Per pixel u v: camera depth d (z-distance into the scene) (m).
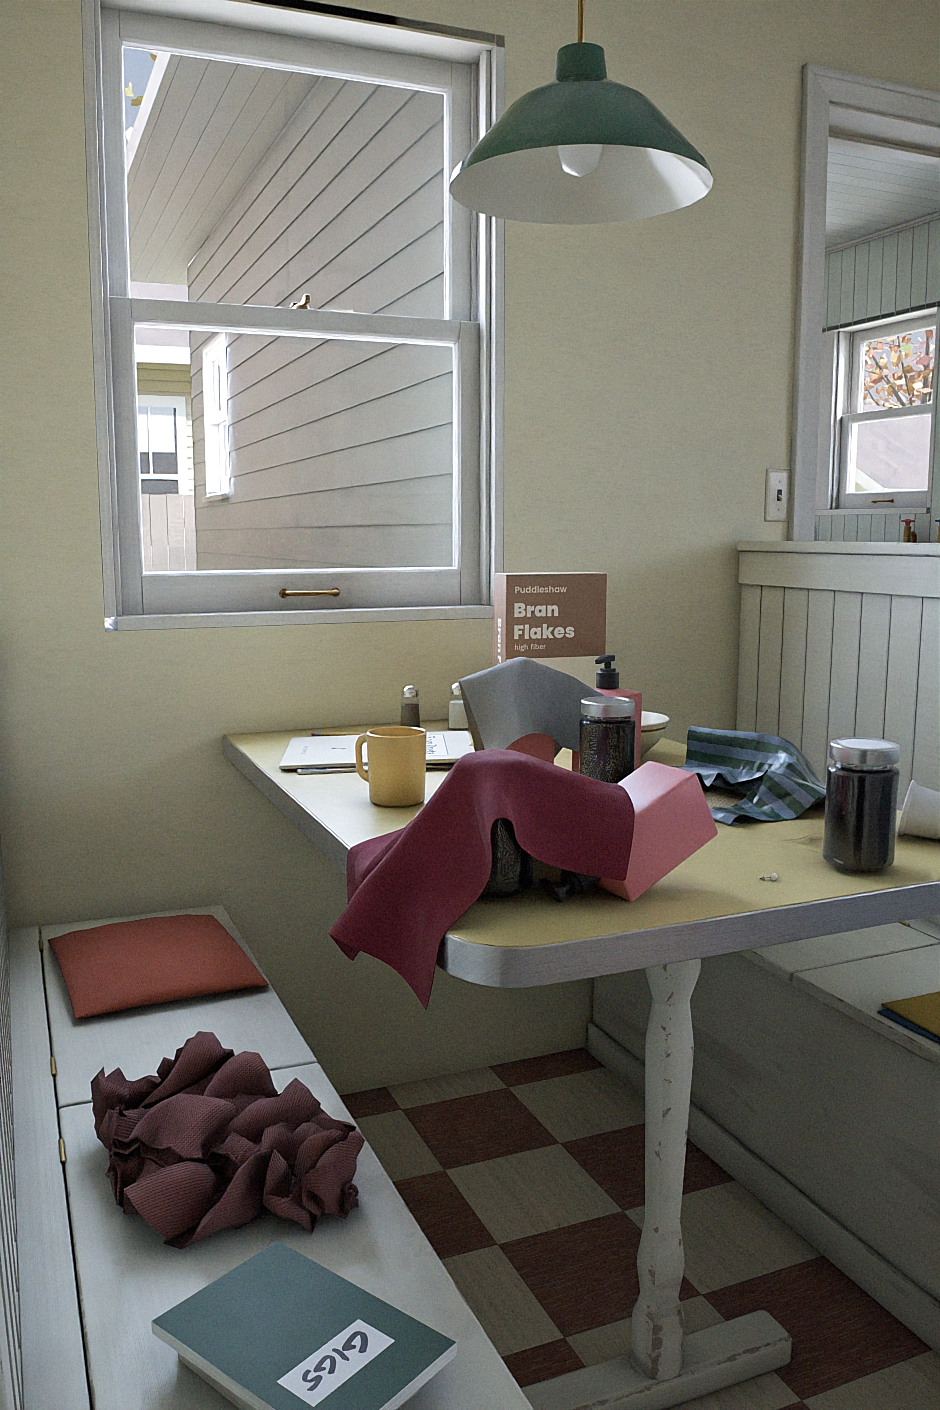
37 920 1.941
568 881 1.097
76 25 1.752
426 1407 0.849
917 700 1.931
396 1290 0.987
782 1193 1.792
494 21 2.014
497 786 1.044
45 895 1.940
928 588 1.881
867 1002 1.599
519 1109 2.162
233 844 2.058
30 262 1.781
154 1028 1.520
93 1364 0.891
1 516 1.822
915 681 1.933
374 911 1.092
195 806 2.020
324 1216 1.097
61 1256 1.029
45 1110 1.298
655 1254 1.367
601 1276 1.664
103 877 1.974
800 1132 1.760
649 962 1.032
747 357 2.329
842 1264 1.662
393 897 1.092
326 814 1.442
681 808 1.108
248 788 2.053
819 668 2.164
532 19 2.041
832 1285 1.635
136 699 1.951
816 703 2.179
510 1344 1.521
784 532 2.431
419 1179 1.924
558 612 1.989
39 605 1.866
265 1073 1.241
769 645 2.303
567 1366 1.478
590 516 2.241
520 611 1.967
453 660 2.173
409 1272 1.012
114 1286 0.988
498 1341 1.527
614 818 1.081
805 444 2.401
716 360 2.301
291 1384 0.820
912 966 1.732
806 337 2.356
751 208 2.280
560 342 2.160
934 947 1.811
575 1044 2.418
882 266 4.501
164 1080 1.266
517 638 1.973
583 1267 1.686
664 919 1.048
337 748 1.815
